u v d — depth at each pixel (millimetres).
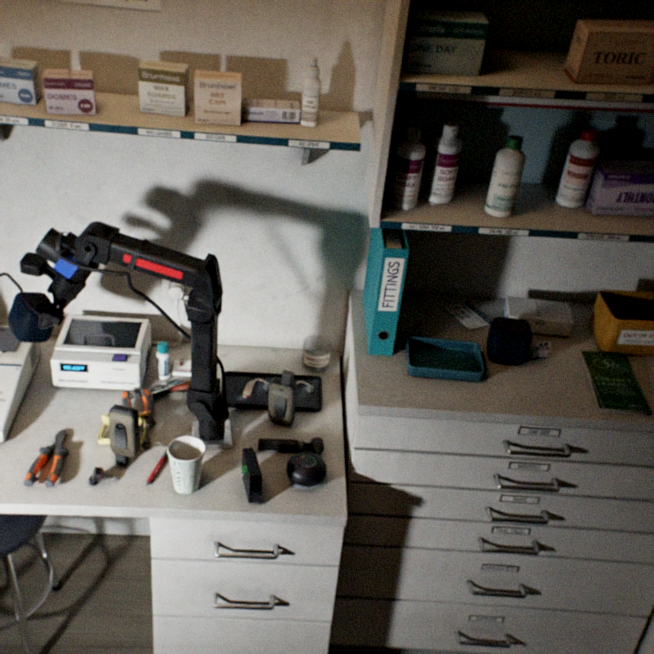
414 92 1961
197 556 1982
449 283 2264
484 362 2054
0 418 2000
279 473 1990
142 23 1887
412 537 2155
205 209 2138
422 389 1955
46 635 2484
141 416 2112
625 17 1878
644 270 2245
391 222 1890
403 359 2040
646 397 1994
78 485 1919
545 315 2151
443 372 1975
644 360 2109
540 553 2186
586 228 1923
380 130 1815
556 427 1950
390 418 1935
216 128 1862
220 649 2173
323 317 2323
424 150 1872
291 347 2380
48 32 1900
